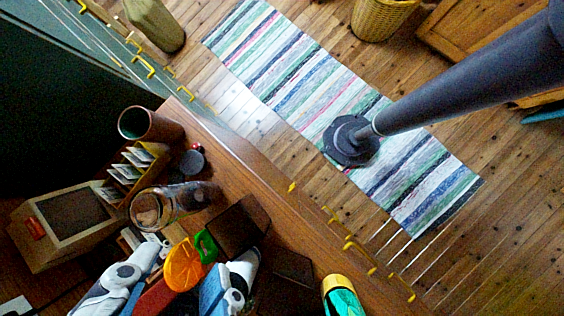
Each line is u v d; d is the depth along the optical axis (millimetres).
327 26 1113
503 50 226
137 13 908
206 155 348
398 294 460
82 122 347
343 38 1098
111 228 333
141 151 328
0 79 233
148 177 333
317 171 1051
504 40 228
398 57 1056
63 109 308
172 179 346
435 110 354
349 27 1099
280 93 1104
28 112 277
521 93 238
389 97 1044
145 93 401
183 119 359
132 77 401
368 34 1015
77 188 318
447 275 945
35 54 240
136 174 326
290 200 429
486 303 918
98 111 354
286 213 325
